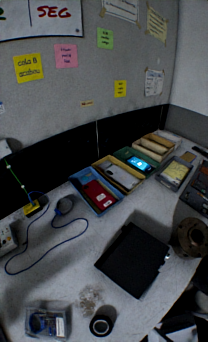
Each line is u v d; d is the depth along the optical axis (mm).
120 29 297
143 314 194
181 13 335
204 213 382
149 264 257
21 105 283
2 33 137
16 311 182
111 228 386
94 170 556
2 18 111
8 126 288
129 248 294
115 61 378
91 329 164
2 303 188
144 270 248
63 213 427
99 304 222
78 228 389
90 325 171
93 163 591
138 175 540
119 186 479
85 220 410
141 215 415
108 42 312
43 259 308
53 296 232
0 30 129
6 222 392
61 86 326
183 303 608
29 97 285
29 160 383
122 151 693
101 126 517
